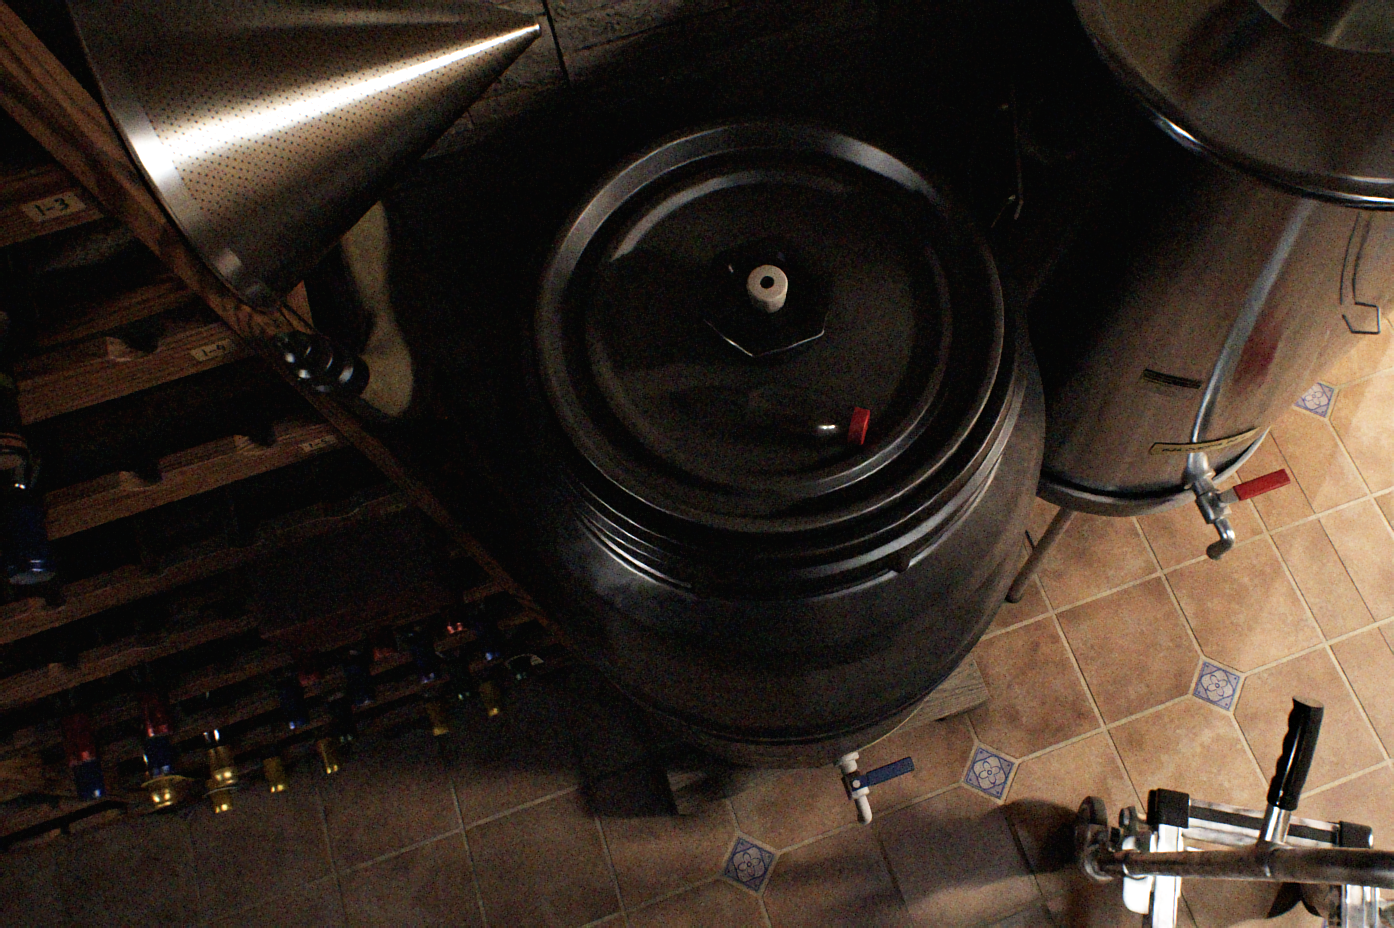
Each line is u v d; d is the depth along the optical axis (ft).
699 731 3.787
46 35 2.382
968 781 5.732
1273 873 3.204
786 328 2.567
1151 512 4.375
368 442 2.845
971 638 3.642
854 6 3.169
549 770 5.753
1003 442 2.654
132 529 4.087
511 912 5.513
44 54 1.639
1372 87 2.444
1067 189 2.934
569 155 3.335
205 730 4.637
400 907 5.522
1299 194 2.348
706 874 5.575
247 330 2.242
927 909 5.517
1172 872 4.078
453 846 5.623
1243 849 3.416
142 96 1.817
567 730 5.825
